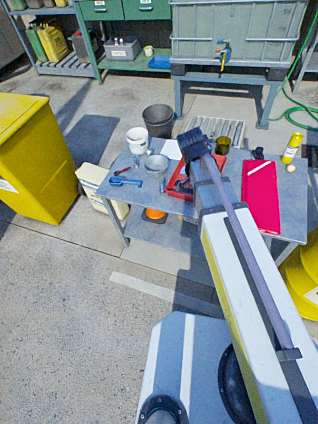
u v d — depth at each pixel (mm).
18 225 1899
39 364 1298
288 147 1063
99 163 2225
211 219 435
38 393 1220
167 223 1536
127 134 1262
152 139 1357
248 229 414
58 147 1571
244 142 2165
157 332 475
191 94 2753
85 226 1814
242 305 343
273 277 361
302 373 290
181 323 480
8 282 1610
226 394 398
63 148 1620
